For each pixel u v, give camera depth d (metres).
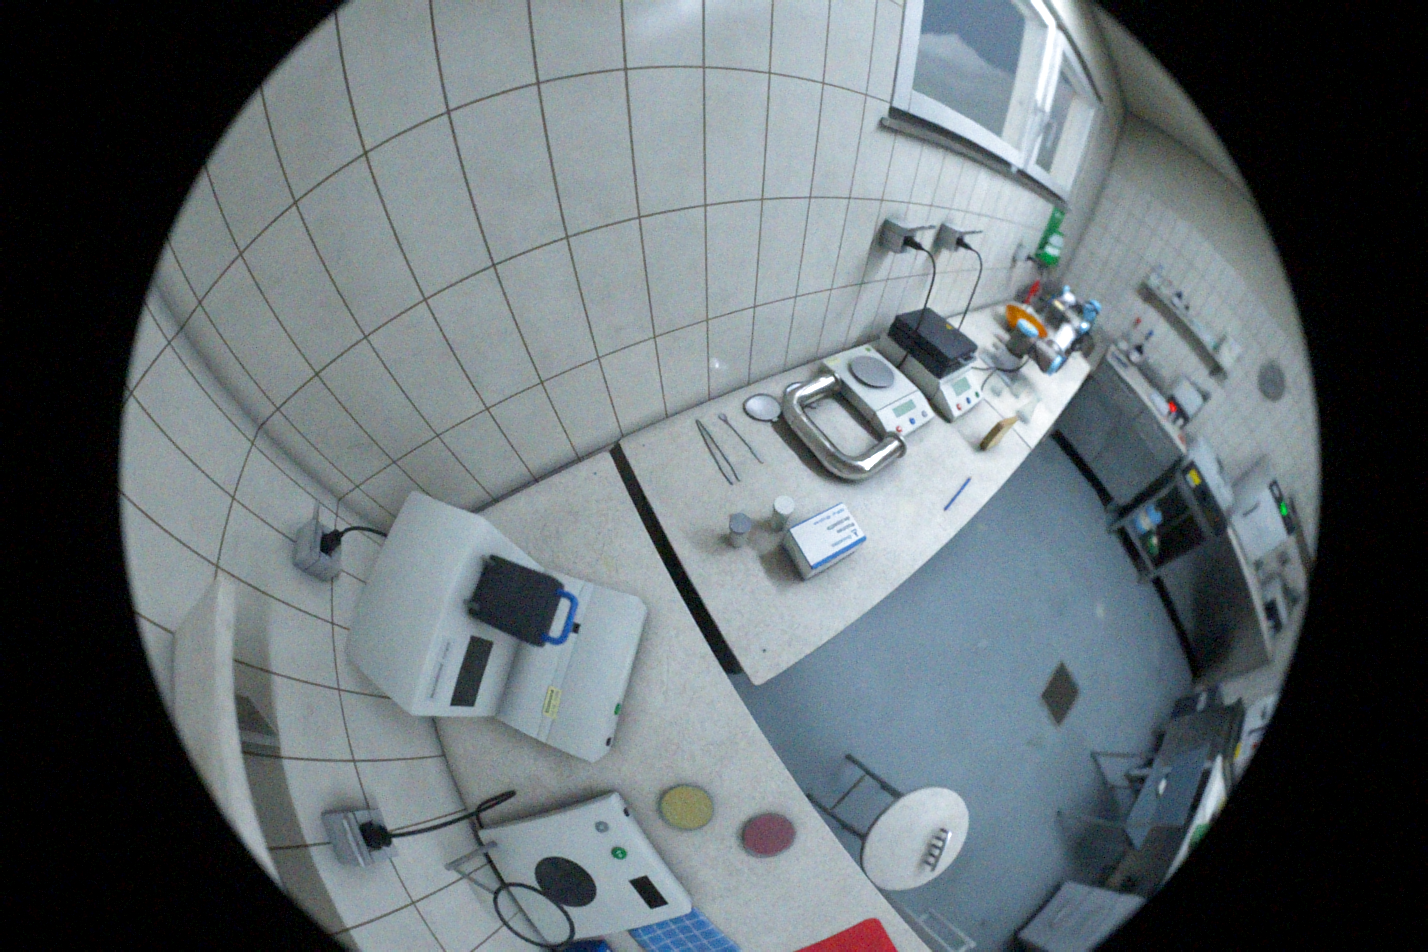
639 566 0.666
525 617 0.358
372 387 0.390
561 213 0.395
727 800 0.431
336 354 0.309
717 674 0.558
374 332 0.338
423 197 0.257
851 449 0.823
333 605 0.346
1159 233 0.695
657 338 0.679
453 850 0.253
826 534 0.624
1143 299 1.084
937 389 0.876
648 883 0.297
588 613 0.519
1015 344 0.936
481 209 0.323
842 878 0.324
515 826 0.329
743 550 0.688
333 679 0.268
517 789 0.408
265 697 0.122
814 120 0.417
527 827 0.332
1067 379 1.081
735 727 0.506
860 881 0.314
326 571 0.335
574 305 0.529
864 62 0.319
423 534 0.370
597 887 0.282
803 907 0.292
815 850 0.366
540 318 0.511
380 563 0.340
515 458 0.703
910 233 0.673
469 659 0.361
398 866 0.137
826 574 0.659
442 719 0.458
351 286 0.267
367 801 0.183
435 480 0.605
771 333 0.832
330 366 0.312
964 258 0.955
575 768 0.448
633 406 0.789
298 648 0.225
